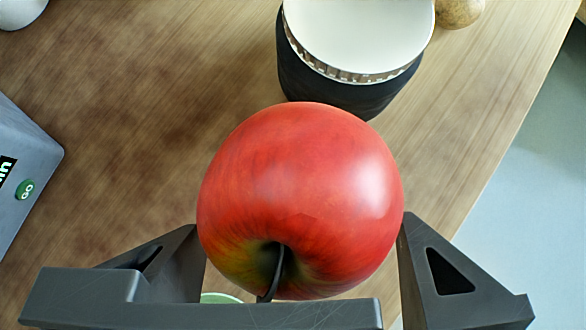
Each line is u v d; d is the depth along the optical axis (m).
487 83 0.346
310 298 0.118
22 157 0.258
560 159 1.271
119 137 0.329
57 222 0.316
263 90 0.338
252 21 0.348
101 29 0.344
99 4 0.348
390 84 0.250
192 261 0.124
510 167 1.260
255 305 0.077
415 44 0.225
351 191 0.098
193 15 0.348
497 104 0.344
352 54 0.222
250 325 0.074
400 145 0.335
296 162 0.099
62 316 0.077
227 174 0.105
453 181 0.331
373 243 0.102
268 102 0.337
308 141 0.103
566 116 1.297
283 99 0.338
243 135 0.111
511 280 1.202
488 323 0.092
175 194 0.323
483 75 0.348
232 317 0.075
